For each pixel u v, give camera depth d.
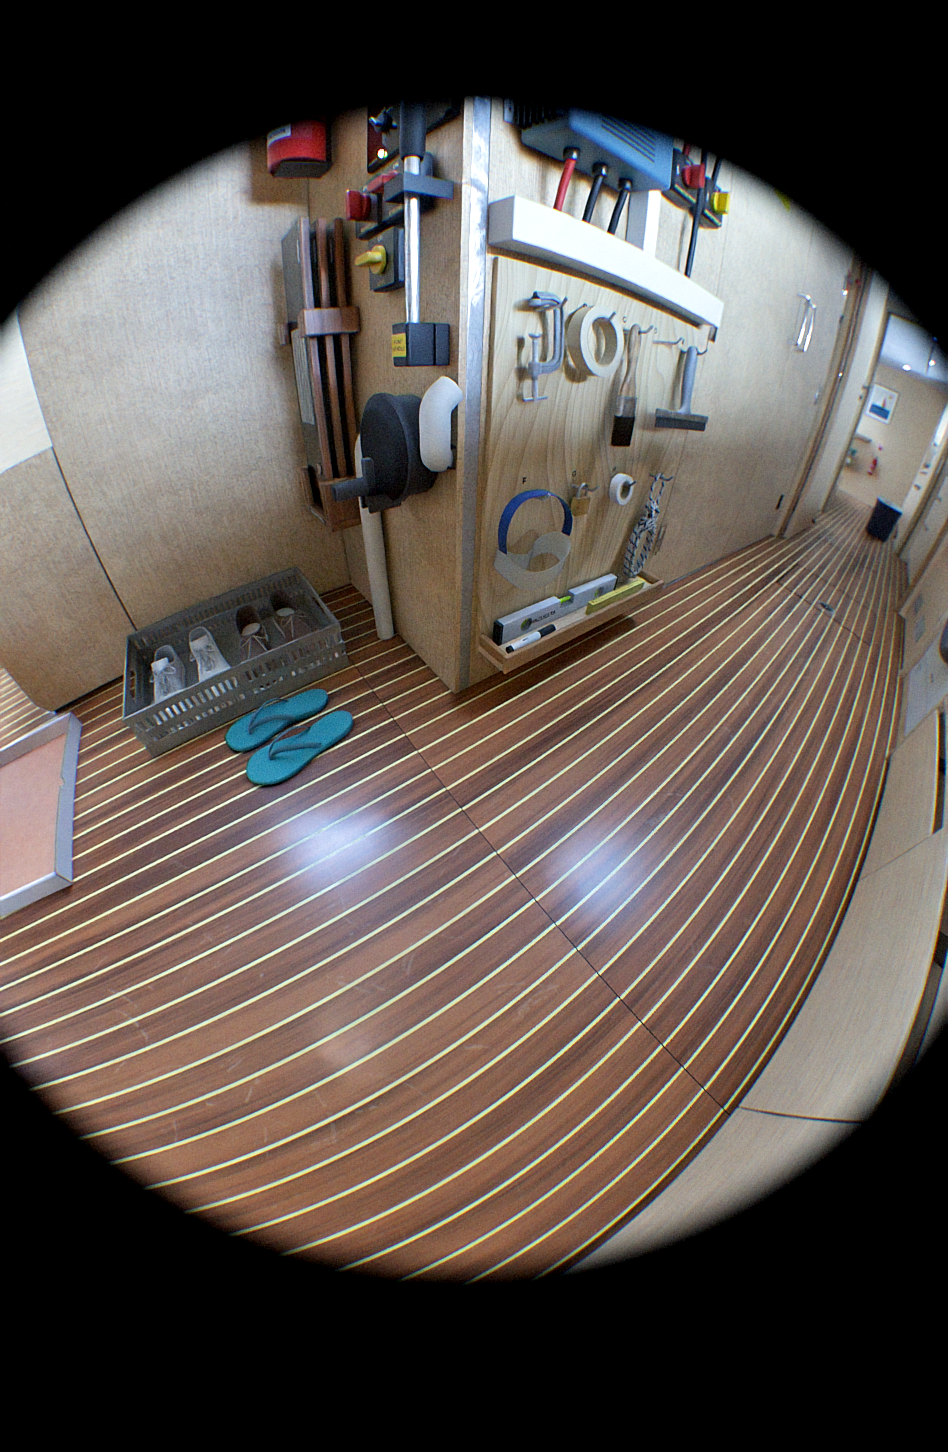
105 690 0.861
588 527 0.780
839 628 1.177
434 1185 0.282
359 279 0.482
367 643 1.001
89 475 0.575
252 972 0.469
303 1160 0.289
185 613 0.900
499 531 0.594
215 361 0.603
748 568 1.448
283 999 0.448
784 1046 0.338
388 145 0.250
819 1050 0.273
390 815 0.674
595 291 0.422
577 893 0.580
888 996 0.240
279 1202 0.237
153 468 0.664
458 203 0.272
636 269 0.385
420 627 0.888
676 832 0.649
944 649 0.640
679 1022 0.425
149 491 0.688
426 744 0.785
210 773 0.711
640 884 0.585
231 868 0.582
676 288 0.439
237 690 0.780
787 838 0.621
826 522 2.310
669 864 0.607
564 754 0.773
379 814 0.674
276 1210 0.227
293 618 0.935
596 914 0.554
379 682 0.903
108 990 0.397
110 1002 0.385
